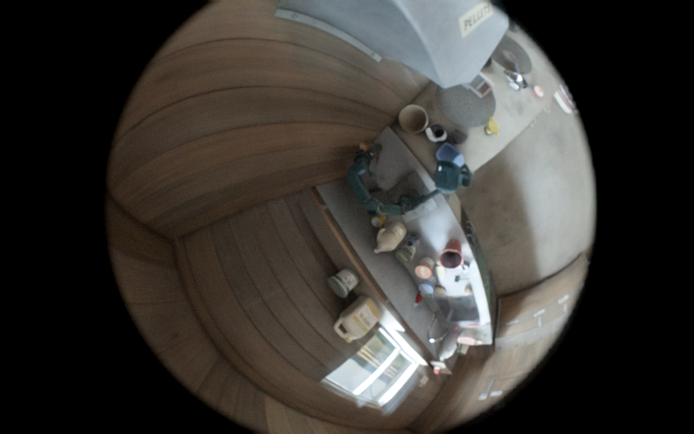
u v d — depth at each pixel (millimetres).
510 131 273
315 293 653
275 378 210
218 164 320
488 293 700
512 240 746
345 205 1084
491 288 775
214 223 519
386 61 307
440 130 603
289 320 496
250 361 222
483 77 161
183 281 244
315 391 225
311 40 156
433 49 82
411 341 680
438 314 853
